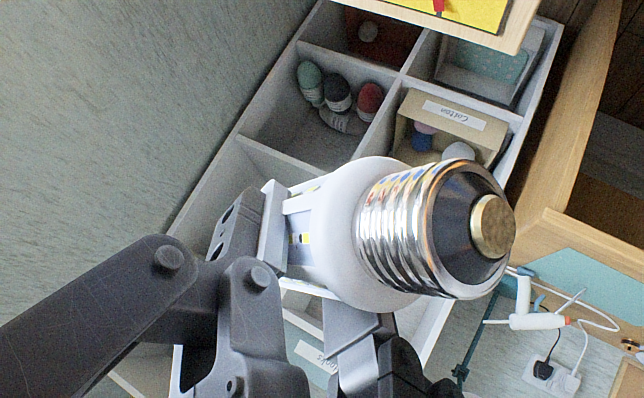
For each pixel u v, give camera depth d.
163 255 0.062
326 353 0.107
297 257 0.096
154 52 0.698
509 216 0.062
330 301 0.120
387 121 1.017
